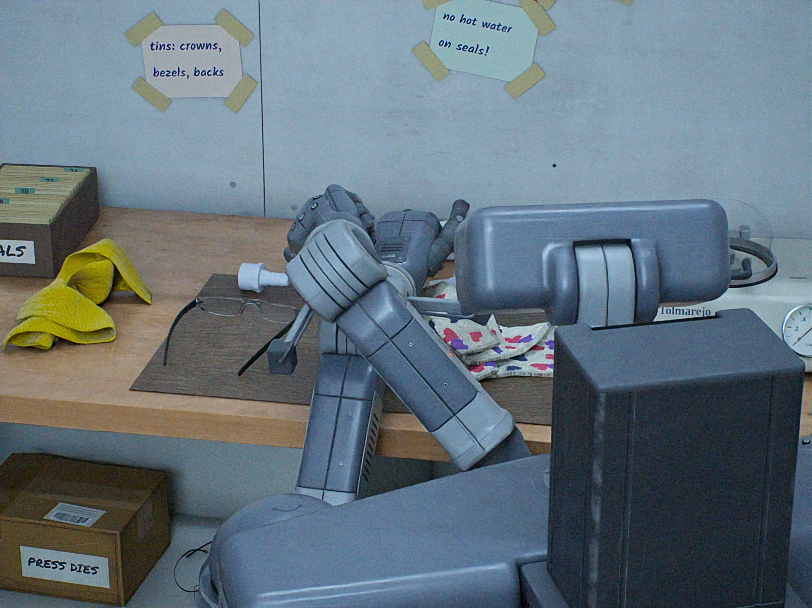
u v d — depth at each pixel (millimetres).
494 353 1979
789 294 1975
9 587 2379
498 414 1762
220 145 2367
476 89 2283
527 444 1857
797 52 2200
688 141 2261
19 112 2399
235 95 2338
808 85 2212
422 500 1414
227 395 1937
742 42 2207
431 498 1417
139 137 2382
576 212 1372
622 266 1360
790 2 2181
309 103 2327
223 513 2540
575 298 1355
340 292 1740
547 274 1365
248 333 2070
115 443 2530
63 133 2399
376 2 2266
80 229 2298
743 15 2196
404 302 1766
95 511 2351
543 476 1445
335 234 1742
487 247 1363
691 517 1243
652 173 2283
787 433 1236
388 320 1744
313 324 2091
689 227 1376
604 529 1231
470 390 1754
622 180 2293
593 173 2296
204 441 2506
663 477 1227
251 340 2054
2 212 2217
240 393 1941
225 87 2337
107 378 1974
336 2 2275
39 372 1987
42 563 2353
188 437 1921
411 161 2331
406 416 1899
